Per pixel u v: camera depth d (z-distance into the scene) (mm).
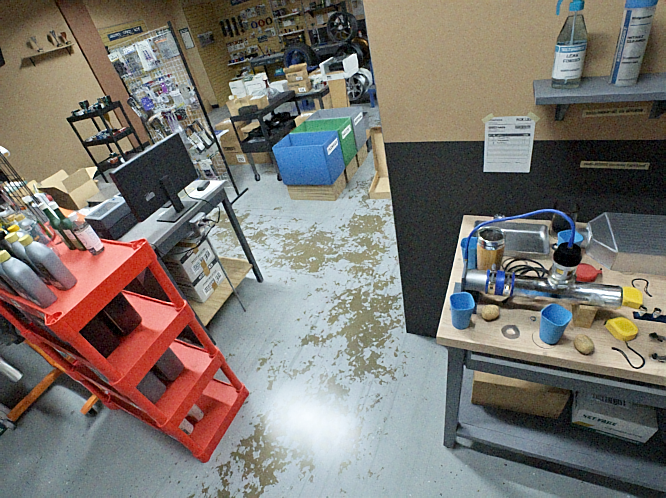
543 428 1303
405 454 1540
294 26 7700
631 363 770
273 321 2415
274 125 4093
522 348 880
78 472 1802
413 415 1677
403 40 1081
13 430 2126
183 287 2400
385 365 1943
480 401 1426
